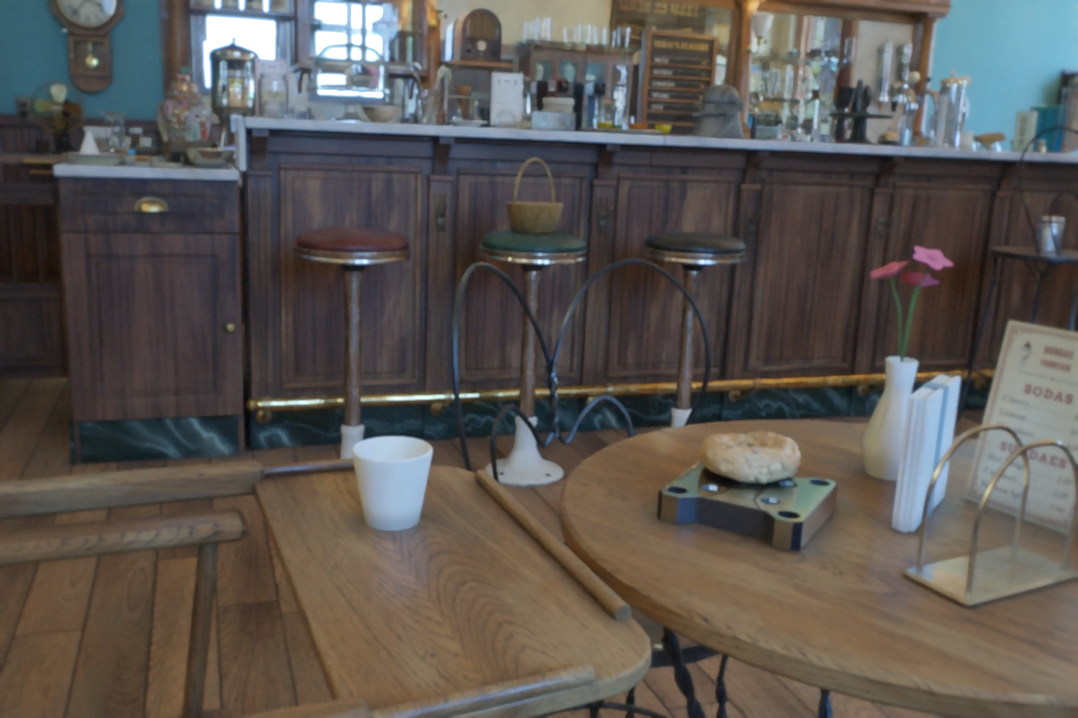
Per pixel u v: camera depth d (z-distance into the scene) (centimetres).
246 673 199.1
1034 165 411.7
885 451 97.6
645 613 72.3
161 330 313.5
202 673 85.0
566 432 371.7
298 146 321.3
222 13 545.3
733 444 88.6
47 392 395.5
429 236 340.3
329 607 65.6
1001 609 71.4
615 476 96.1
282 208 324.1
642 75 636.0
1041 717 60.1
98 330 308.3
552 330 363.0
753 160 368.4
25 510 81.5
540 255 293.3
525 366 314.9
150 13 545.7
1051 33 731.4
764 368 394.3
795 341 396.4
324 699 191.2
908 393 97.8
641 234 365.7
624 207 362.1
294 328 334.6
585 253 304.9
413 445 81.8
